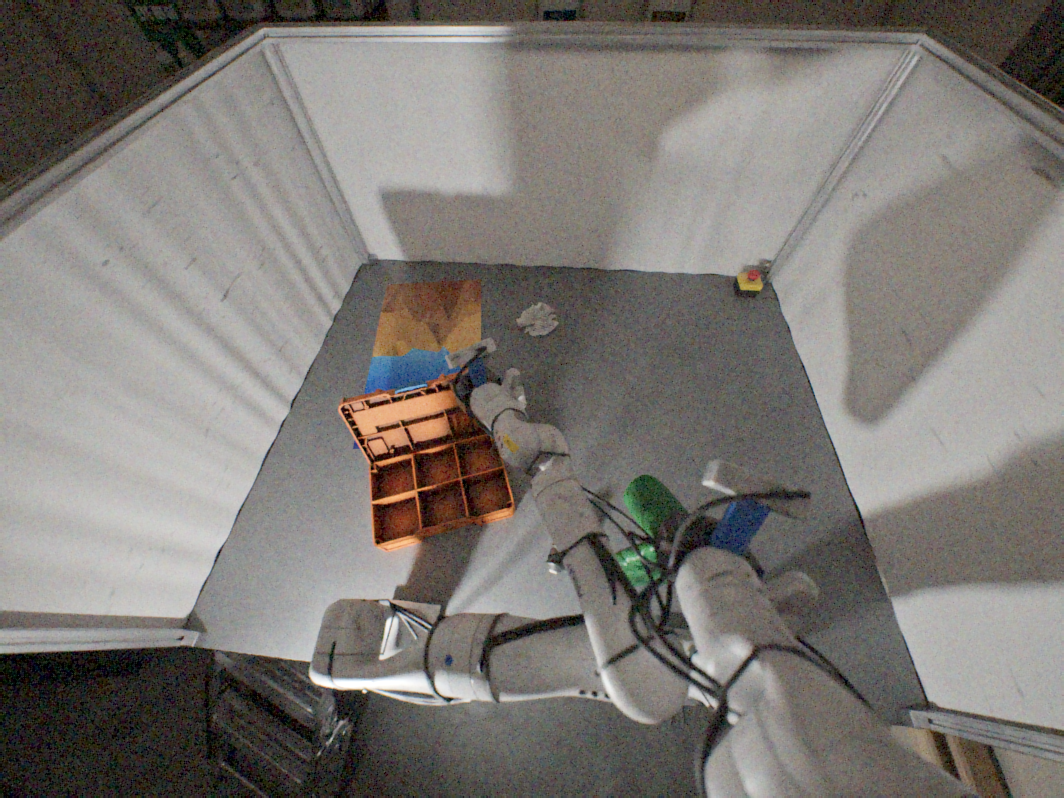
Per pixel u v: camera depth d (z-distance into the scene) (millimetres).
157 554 747
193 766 1343
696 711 1407
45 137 1606
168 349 743
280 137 999
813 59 860
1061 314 565
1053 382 569
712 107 958
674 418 1069
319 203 1185
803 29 796
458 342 1235
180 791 1307
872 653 764
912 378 802
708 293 1339
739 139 1012
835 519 910
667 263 1372
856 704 189
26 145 1548
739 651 249
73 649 589
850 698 193
